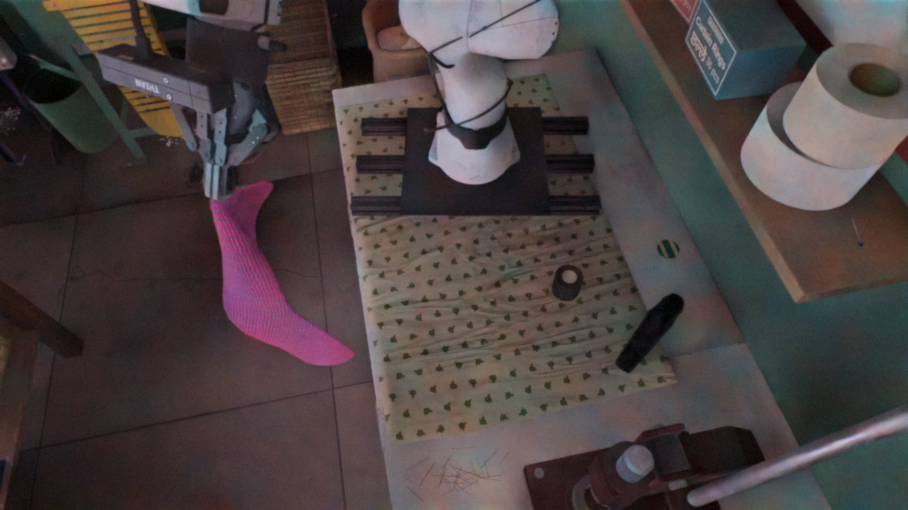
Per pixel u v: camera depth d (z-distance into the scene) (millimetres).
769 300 941
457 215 1142
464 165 1151
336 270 2121
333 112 2426
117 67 508
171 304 2065
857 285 609
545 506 873
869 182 677
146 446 1805
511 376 1003
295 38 2671
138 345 1985
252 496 1719
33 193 2350
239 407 1866
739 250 997
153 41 1943
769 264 924
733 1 740
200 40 530
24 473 1772
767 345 968
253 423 1834
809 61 764
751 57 701
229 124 575
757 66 713
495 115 1058
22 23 2368
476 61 1000
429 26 913
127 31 1865
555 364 1013
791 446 930
